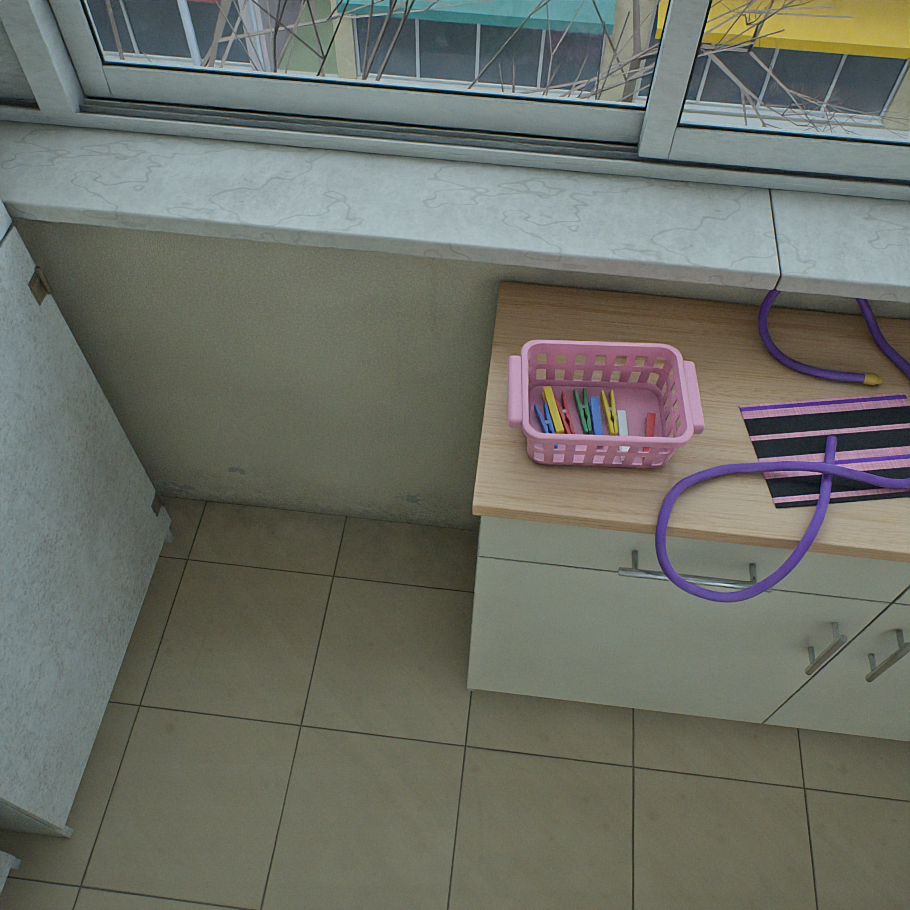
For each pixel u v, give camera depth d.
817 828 1.613
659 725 1.717
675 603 1.256
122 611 1.656
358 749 1.680
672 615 1.291
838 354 1.220
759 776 1.665
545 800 1.633
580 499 1.077
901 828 1.616
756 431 1.139
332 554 1.919
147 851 1.571
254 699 1.732
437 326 1.400
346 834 1.593
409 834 1.595
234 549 1.922
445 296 1.340
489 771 1.662
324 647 1.797
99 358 1.581
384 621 1.832
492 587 1.284
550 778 1.656
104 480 1.521
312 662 1.778
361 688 1.749
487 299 1.335
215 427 1.728
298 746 1.682
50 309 1.284
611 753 1.685
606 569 1.192
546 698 1.744
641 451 1.115
